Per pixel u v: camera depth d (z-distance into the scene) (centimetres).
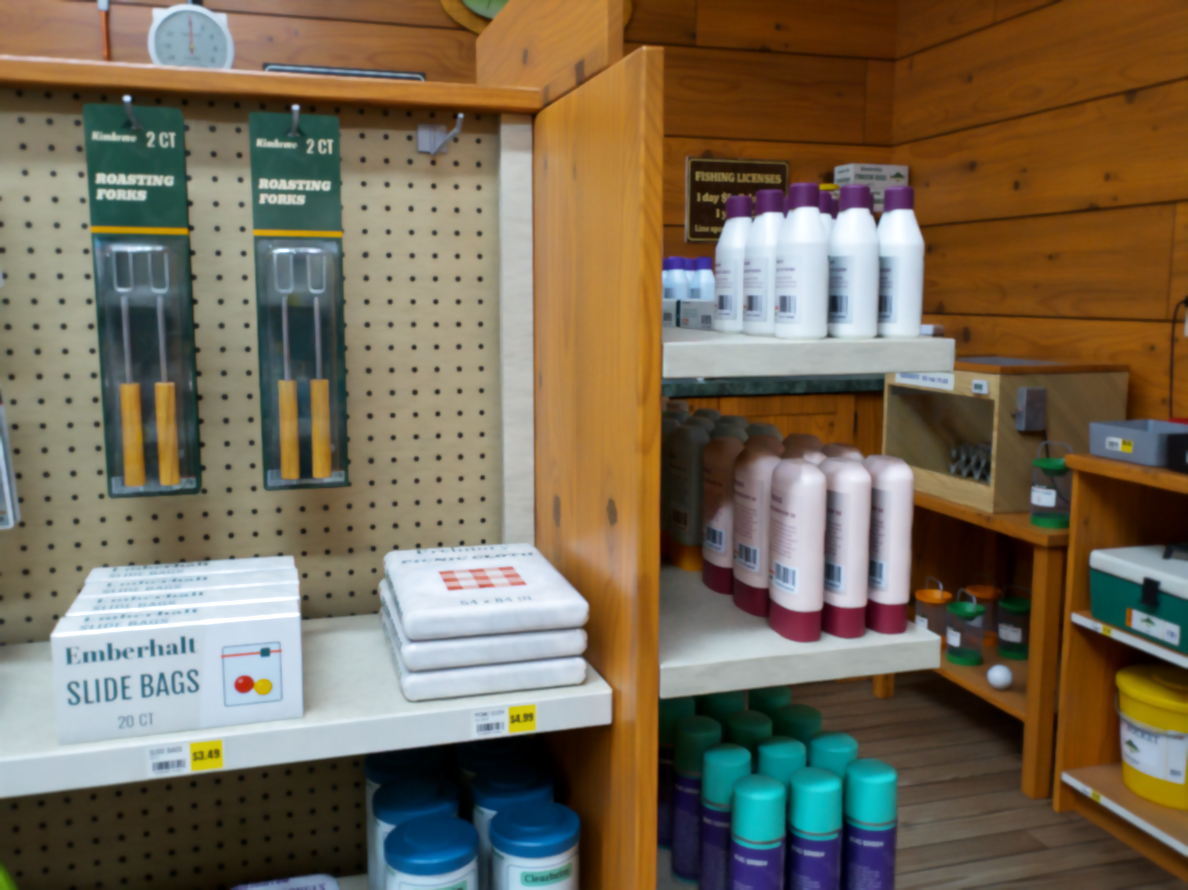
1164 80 258.0
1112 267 275.6
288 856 125.6
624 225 92.3
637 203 89.0
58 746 87.3
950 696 309.9
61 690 86.9
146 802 120.1
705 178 350.0
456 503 125.9
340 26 312.5
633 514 92.9
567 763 117.5
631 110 89.5
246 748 90.3
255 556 120.1
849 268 97.2
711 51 345.8
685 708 123.5
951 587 327.4
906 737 281.3
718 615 109.1
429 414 123.6
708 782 109.8
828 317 100.0
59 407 112.3
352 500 122.4
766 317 102.7
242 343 116.7
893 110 366.9
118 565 116.0
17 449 111.7
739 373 92.8
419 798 109.2
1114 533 235.5
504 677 98.1
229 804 122.8
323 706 95.6
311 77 111.6
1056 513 250.0
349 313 119.6
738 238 108.7
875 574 103.1
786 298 97.0
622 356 94.2
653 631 93.6
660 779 124.5
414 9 317.8
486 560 113.2
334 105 116.1
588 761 109.5
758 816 101.6
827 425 306.5
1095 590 228.1
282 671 92.0
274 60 308.6
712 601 114.0
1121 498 234.8
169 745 88.4
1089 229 282.7
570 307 109.5
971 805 244.3
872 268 97.2
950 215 338.9
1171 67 255.9
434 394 123.5
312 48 311.1
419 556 114.9
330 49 312.5
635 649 93.8
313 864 126.6
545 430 121.2
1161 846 218.6
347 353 120.1
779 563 101.8
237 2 303.8
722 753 110.2
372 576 124.2
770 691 127.3
